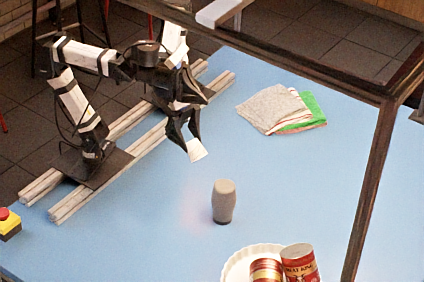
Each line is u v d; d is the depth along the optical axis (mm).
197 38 4336
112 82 3964
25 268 2065
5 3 4115
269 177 2391
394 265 2121
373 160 1062
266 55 1082
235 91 2750
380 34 4442
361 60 4216
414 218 2270
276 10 4621
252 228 2213
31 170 3405
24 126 3650
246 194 2326
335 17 4580
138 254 2119
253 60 2915
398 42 4379
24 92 3867
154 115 2621
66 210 2196
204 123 2596
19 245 2129
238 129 2577
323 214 2269
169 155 2457
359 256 1197
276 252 2127
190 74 2002
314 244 2172
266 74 2843
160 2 1169
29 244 2134
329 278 2075
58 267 2072
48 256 2101
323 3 4711
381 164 1059
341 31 4454
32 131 3622
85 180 2272
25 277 2040
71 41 2103
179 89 1997
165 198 2299
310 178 2394
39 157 3476
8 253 2105
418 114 2645
